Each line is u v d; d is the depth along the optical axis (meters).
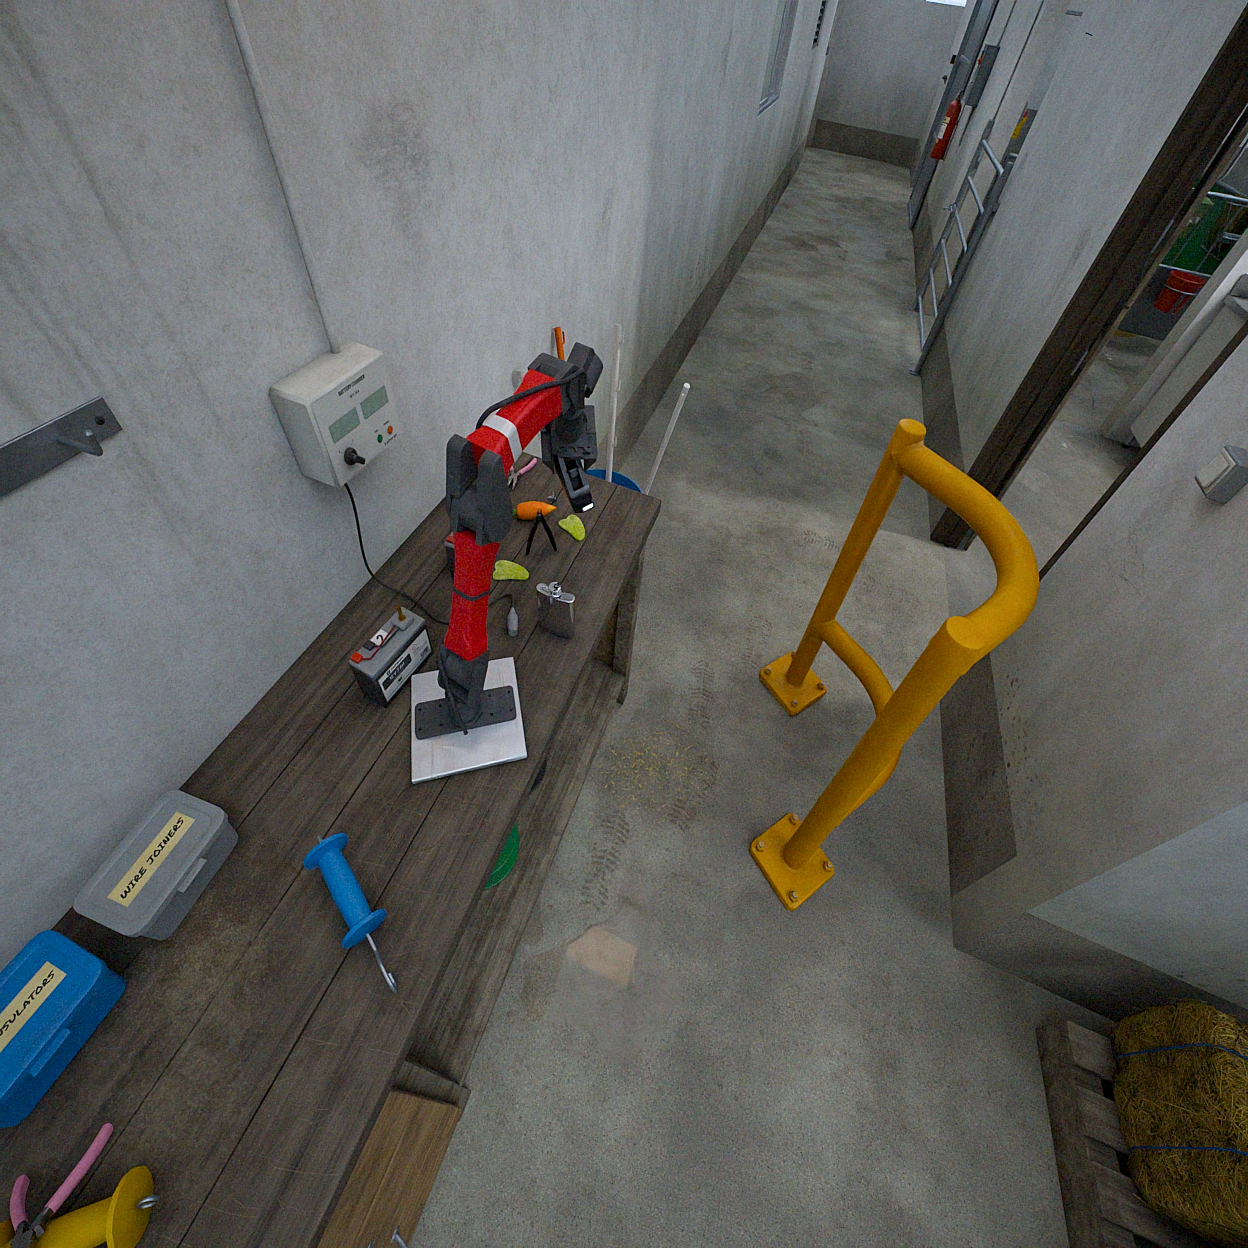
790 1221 1.281
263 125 0.724
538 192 1.455
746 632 2.413
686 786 1.934
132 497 0.712
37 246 0.561
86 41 0.554
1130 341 5.129
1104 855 1.221
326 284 0.905
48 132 0.546
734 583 2.600
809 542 2.843
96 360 0.635
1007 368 2.569
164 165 0.646
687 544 2.743
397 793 0.926
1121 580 1.416
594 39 1.515
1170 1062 1.266
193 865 0.765
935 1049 1.518
